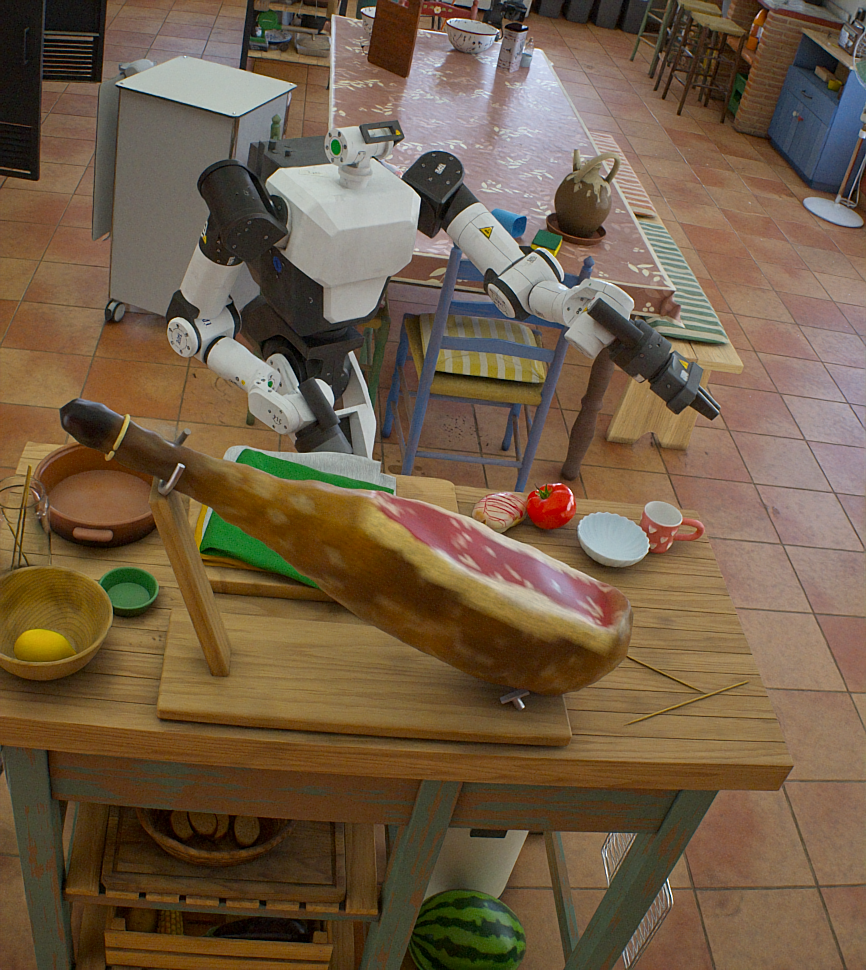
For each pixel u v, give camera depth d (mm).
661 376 1878
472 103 4213
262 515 1320
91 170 4884
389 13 4247
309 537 1338
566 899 2209
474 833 2092
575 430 3534
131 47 6413
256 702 1465
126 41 6495
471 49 4745
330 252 1968
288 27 6164
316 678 1520
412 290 4494
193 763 1533
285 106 3644
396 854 1733
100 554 1669
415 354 3217
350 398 2327
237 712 1445
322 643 1575
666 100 7578
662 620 1799
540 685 1503
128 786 1557
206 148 3410
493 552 1442
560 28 8714
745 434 4107
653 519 1961
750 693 1700
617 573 1873
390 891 1761
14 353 3625
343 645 1580
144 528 1691
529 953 2256
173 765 1533
